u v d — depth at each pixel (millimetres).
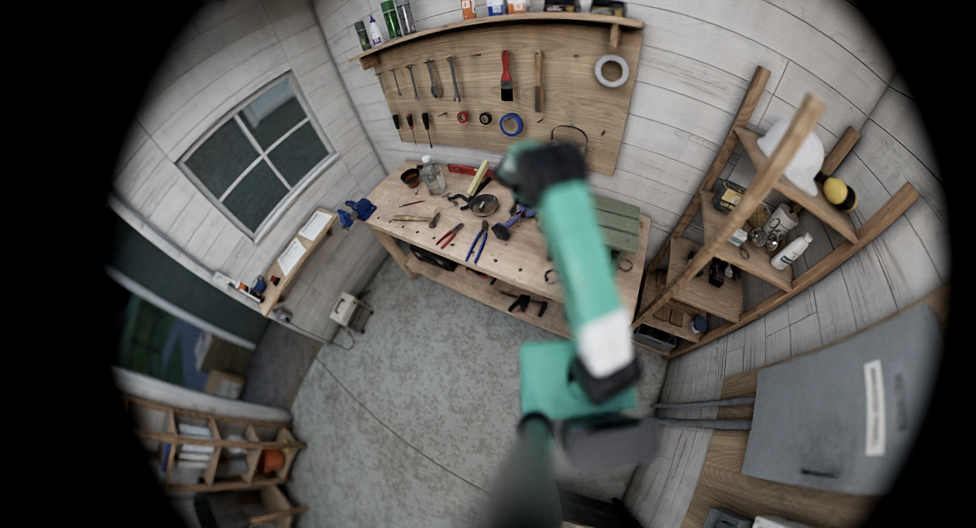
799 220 570
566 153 306
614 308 356
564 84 731
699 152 712
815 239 471
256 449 753
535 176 304
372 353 1692
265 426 992
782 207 562
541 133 972
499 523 60
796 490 203
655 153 824
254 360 1586
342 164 1364
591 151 944
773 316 644
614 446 342
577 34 542
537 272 972
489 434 1379
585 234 337
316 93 902
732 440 567
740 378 701
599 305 354
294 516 792
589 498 1052
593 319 350
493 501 80
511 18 473
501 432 1385
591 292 349
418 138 1285
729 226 529
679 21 373
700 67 462
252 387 1414
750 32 273
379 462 1230
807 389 300
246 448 652
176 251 388
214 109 365
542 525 58
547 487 93
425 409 1469
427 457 1284
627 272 949
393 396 1513
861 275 252
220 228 643
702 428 807
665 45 463
